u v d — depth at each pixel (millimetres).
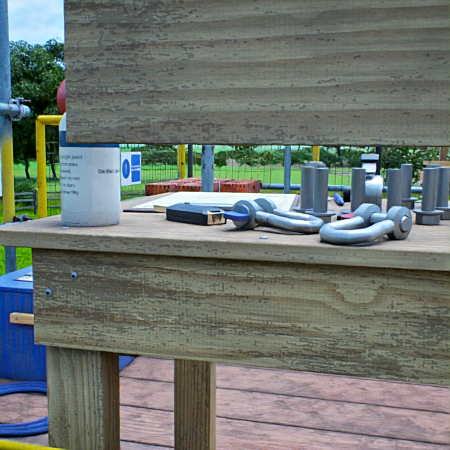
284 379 2322
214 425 1141
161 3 490
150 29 495
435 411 2058
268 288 583
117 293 623
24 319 2218
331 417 1998
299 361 584
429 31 443
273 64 474
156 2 491
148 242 591
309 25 464
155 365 2455
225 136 490
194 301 603
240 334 595
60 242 615
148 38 496
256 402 2109
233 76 483
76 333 640
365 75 458
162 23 492
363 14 453
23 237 625
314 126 472
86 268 628
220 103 488
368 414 2024
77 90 517
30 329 2250
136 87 504
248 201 645
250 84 480
